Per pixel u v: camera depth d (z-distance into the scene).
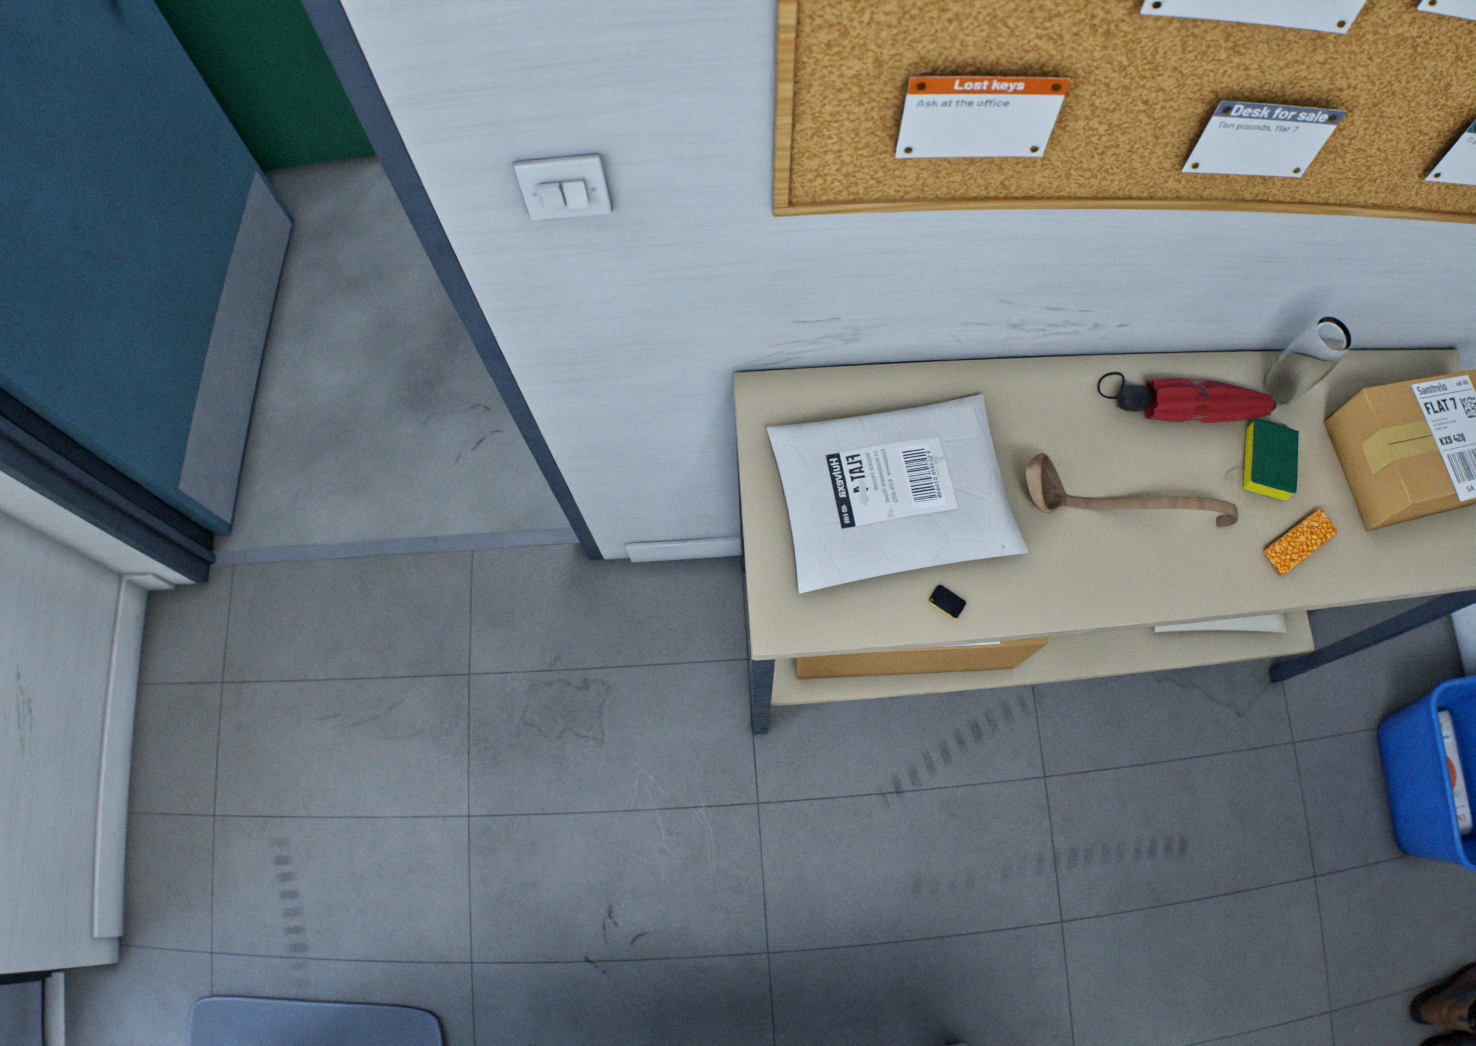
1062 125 0.831
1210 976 1.682
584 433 1.424
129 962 1.695
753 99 0.798
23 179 1.286
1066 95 0.793
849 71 0.762
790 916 1.751
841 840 1.802
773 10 0.703
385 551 2.022
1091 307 1.162
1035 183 0.913
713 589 1.987
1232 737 1.855
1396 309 1.176
